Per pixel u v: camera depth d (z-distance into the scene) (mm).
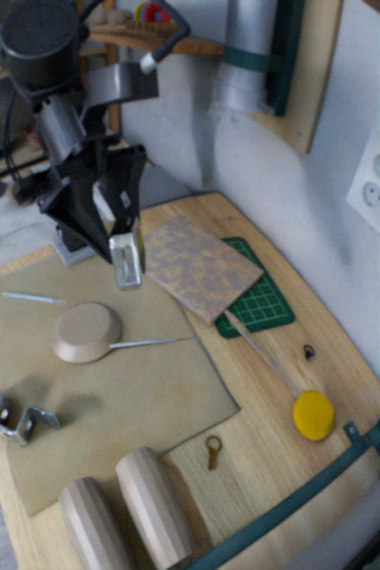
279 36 301
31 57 147
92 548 343
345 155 371
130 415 471
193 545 356
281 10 257
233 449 447
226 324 532
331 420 427
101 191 296
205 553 393
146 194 768
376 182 328
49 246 639
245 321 535
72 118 214
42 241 772
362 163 334
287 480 425
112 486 432
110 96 174
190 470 437
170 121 771
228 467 437
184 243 605
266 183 576
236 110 537
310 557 271
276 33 301
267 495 418
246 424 461
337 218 453
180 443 451
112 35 490
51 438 460
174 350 514
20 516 417
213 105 589
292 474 428
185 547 346
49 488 429
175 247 599
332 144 382
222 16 392
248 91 361
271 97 402
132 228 245
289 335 527
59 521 414
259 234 645
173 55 594
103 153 238
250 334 516
